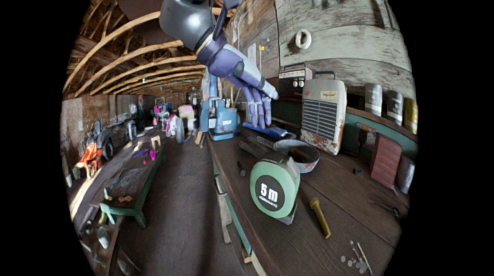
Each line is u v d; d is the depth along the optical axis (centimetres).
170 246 67.4
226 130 49.3
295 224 12.3
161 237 71.7
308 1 37.0
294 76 56.0
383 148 8.1
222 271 58.8
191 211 112.9
